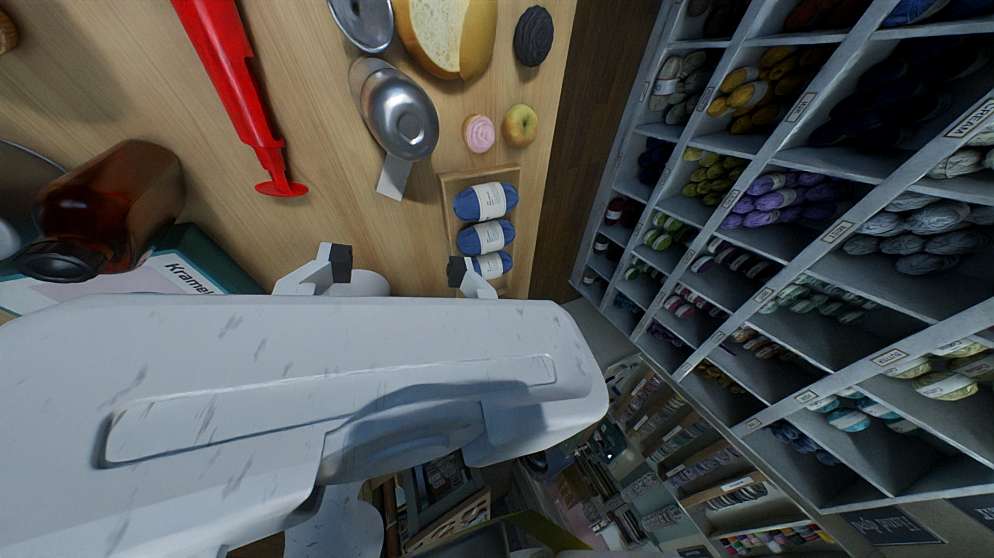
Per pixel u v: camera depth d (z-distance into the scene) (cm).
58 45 32.7
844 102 109.2
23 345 8.4
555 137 148.3
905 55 101.8
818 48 111.1
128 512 7.0
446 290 76.1
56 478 7.1
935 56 98.0
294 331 10.4
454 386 11.3
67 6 31.7
